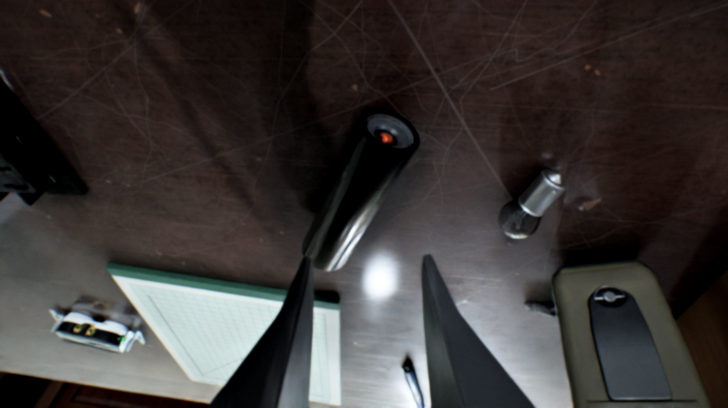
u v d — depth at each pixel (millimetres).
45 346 563
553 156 215
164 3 183
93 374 629
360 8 173
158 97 222
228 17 184
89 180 282
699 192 219
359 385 500
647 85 180
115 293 406
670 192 222
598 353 215
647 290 234
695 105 184
